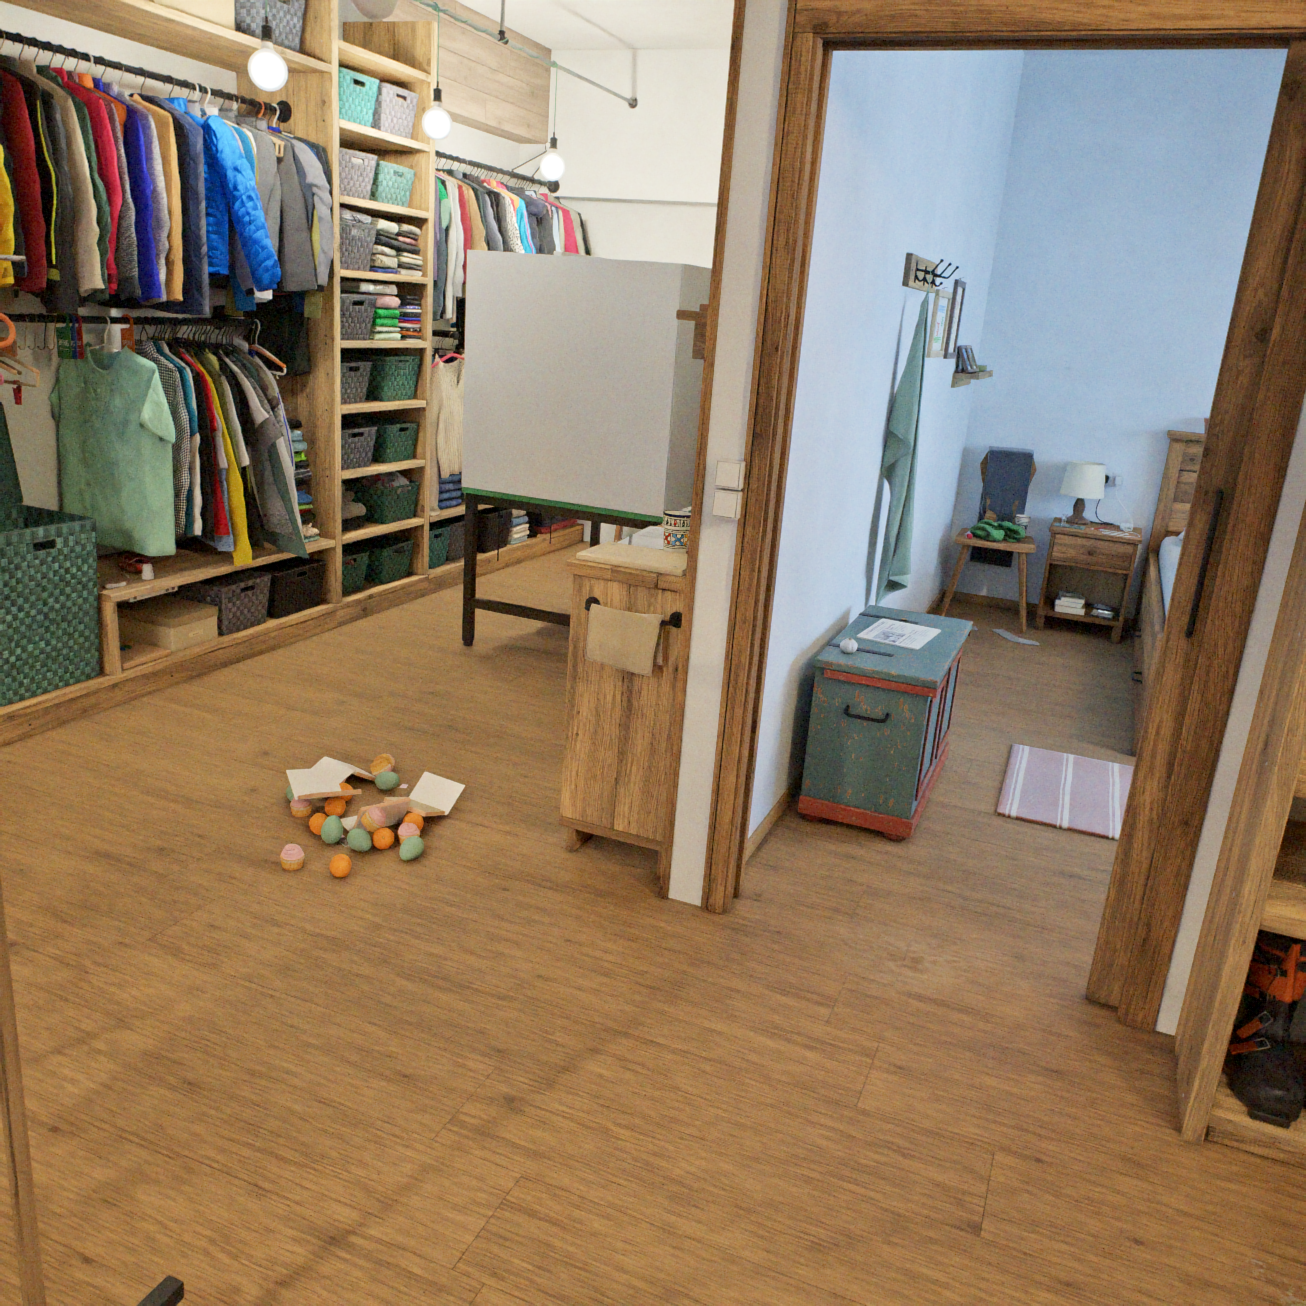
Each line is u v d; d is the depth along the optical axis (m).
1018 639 5.739
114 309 4.221
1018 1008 2.600
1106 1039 2.511
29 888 2.771
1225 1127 2.180
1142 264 5.728
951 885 3.152
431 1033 2.350
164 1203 1.869
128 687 3.992
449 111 5.652
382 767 3.503
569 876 3.035
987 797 3.770
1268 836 2.016
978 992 2.651
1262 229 2.143
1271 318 2.172
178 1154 1.975
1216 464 2.269
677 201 6.385
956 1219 1.968
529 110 6.326
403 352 5.371
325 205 4.387
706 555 2.692
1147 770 2.466
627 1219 1.912
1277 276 2.152
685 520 3.052
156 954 2.545
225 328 4.406
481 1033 2.362
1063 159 5.748
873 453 3.915
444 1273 1.778
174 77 4.286
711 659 2.754
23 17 3.692
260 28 3.707
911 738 3.286
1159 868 2.454
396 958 2.604
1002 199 5.899
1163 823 2.437
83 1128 2.017
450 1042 2.326
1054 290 5.911
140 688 4.045
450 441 5.631
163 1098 2.105
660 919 2.858
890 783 3.344
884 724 3.307
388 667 4.585
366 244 4.794
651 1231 1.891
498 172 6.004
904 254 3.802
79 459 4.084
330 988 2.473
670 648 2.900
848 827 3.464
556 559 6.726
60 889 2.777
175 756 3.588
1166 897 2.463
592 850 3.189
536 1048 2.329
